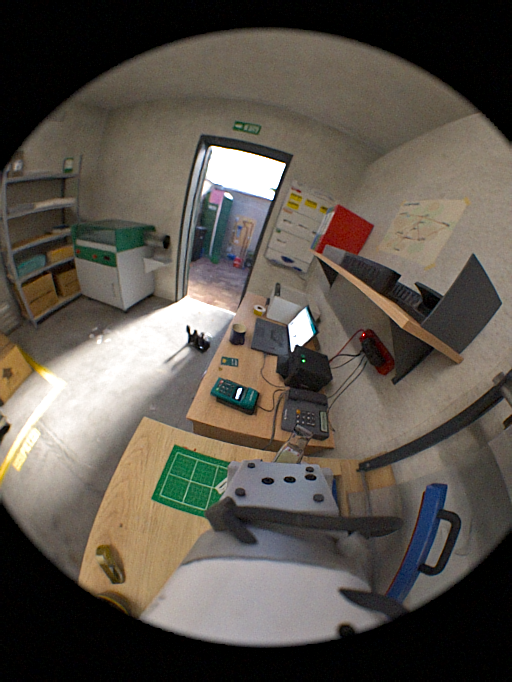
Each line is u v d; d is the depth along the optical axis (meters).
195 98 0.653
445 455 0.225
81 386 0.894
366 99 0.393
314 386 0.709
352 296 0.886
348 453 0.531
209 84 0.490
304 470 0.099
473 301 0.183
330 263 0.647
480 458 0.145
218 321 2.184
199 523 0.209
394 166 0.621
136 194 1.299
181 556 0.144
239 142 1.020
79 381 0.909
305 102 0.638
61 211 0.888
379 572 0.138
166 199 1.372
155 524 0.176
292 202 1.364
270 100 0.697
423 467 0.262
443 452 0.234
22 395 0.528
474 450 0.166
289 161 1.123
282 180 1.246
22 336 0.774
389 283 0.320
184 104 0.686
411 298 0.468
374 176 0.860
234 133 0.960
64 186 0.730
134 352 1.346
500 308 0.184
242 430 0.519
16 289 0.618
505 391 0.109
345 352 0.800
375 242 0.768
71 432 0.643
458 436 0.217
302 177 1.212
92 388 0.934
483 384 0.201
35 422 0.504
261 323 1.065
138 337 1.492
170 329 1.752
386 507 0.266
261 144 1.032
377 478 0.344
